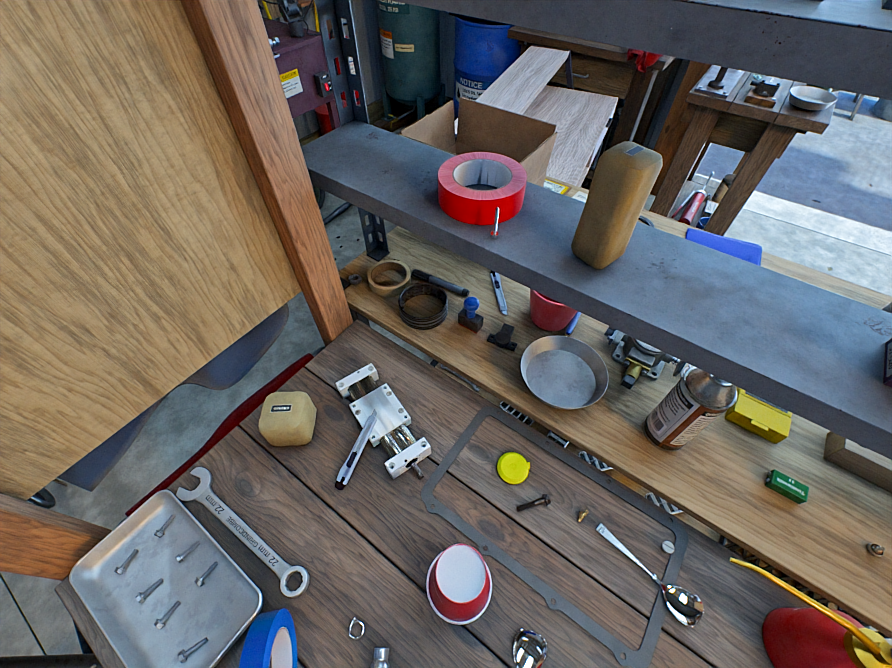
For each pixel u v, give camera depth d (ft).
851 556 1.788
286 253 2.143
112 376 1.693
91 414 1.695
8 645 3.866
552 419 2.211
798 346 1.308
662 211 6.465
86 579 1.739
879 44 0.695
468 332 2.598
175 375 1.943
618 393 2.311
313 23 8.276
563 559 1.843
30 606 4.061
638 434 2.154
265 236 1.995
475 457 2.145
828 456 2.038
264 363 5.909
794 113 4.724
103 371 1.653
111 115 1.296
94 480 2.139
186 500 1.988
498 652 1.635
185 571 1.778
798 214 8.130
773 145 5.096
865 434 1.167
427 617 1.709
